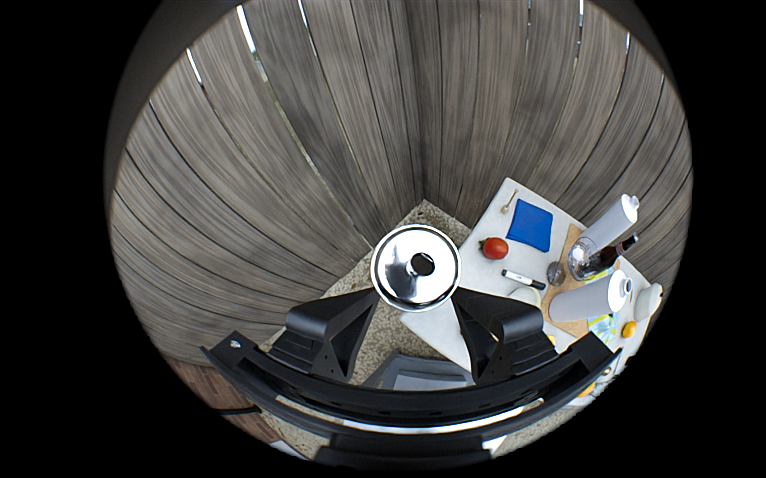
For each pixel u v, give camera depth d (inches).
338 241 33.52
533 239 15.77
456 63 20.86
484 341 2.56
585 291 6.87
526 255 15.17
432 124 32.40
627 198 7.06
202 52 6.33
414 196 48.65
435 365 22.66
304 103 17.29
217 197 13.34
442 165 38.08
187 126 8.21
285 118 114.61
